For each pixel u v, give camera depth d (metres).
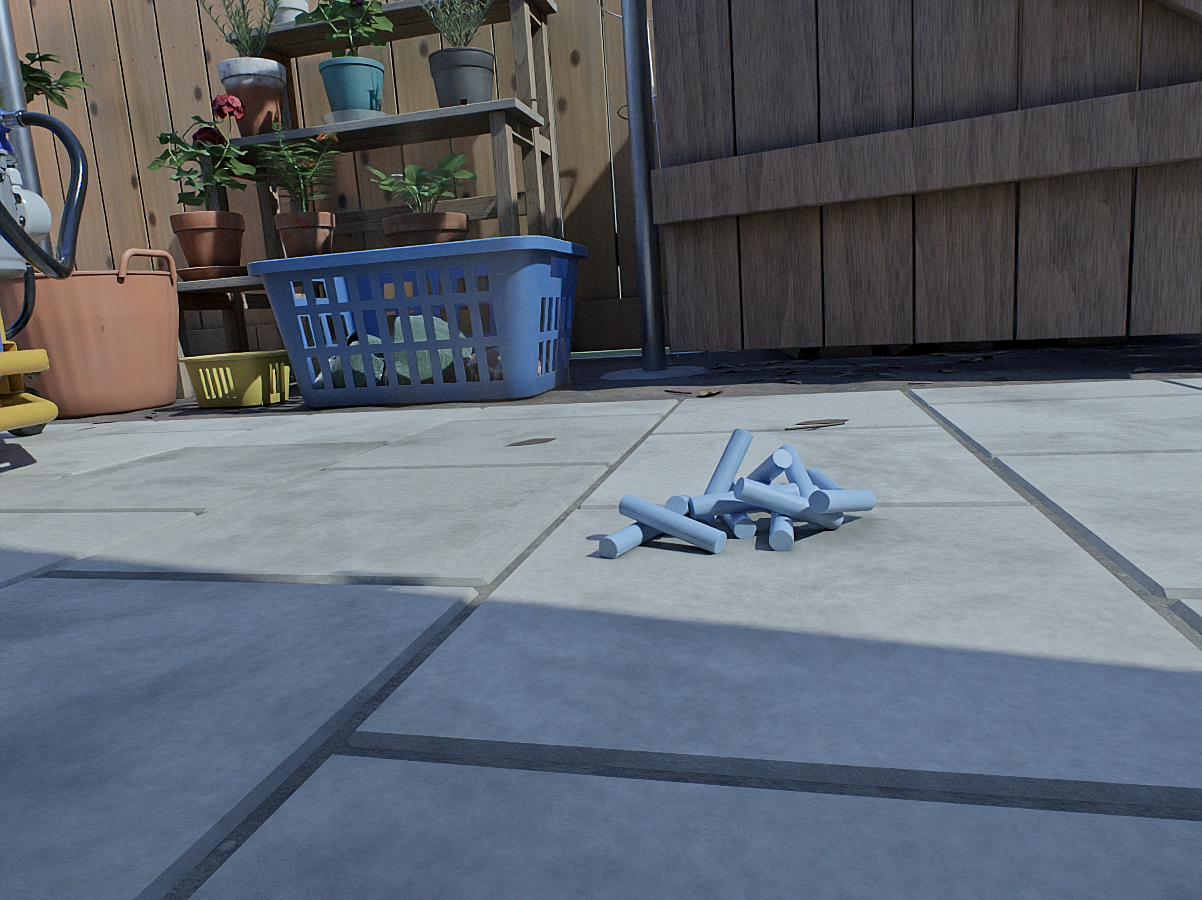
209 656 0.335
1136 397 0.856
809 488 0.479
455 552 0.460
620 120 2.083
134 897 0.192
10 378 1.116
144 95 2.404
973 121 1.070
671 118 1.319
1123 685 0.258
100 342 1.467
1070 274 1.079
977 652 0.289
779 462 0.477
